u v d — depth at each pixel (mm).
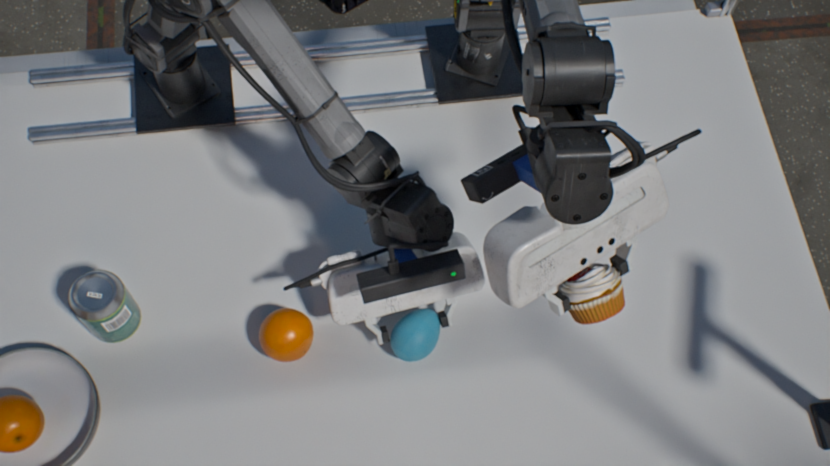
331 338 1269
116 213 1331
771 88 2506
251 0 1011
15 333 1255
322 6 2557
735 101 1447
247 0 1008
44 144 1370
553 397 1248
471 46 1351
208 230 1326
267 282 1298
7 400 1150
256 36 1019
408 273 1110
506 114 1422
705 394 1258
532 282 911
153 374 1240
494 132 1408
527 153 962
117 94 1409
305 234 1329
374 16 2551
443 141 1399
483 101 1429
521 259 882
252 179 1361
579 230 918
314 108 1066
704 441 1232
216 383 1238
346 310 1198
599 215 825
